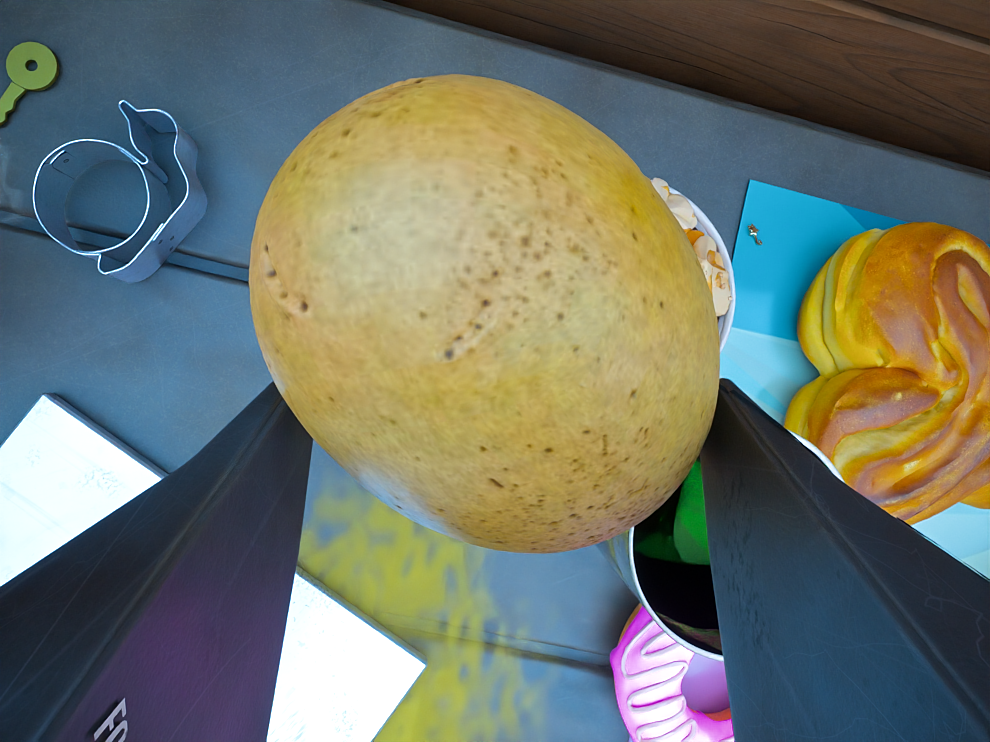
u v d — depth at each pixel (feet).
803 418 1.070
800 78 1.530
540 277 0.209
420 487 0.253
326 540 1.059
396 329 0.210
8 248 1.019
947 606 0.201
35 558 0.987
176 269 1.045
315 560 1.055
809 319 1.082
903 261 1.004
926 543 0.227
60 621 0.183
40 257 1.024
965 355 0.991
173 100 1.048
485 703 1.080
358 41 1.078
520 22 1.562
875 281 1.009
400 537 1.069
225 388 1.048
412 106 0.212
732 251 1.136
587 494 0.261
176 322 1.042
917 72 1.414
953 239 1.018
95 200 1.033
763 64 1.509
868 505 0.245
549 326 0.213
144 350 1.037
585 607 1.099
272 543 0.291
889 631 0.200
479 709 1.079
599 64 1.142
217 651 0.241
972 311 1.006
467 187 0.202
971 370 0.996
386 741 1.062
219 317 1.049
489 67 1.099
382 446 0.239
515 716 1.085
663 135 1.127
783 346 1.136
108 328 1.032
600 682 1.100
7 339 1.017
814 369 1.141
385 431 0.232
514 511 0.261
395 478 0.253
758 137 1.144
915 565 0.217
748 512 0.293
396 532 1.071
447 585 1.077
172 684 0.209
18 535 0.985
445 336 0.210
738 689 0.302
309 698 1.023
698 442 0.295
